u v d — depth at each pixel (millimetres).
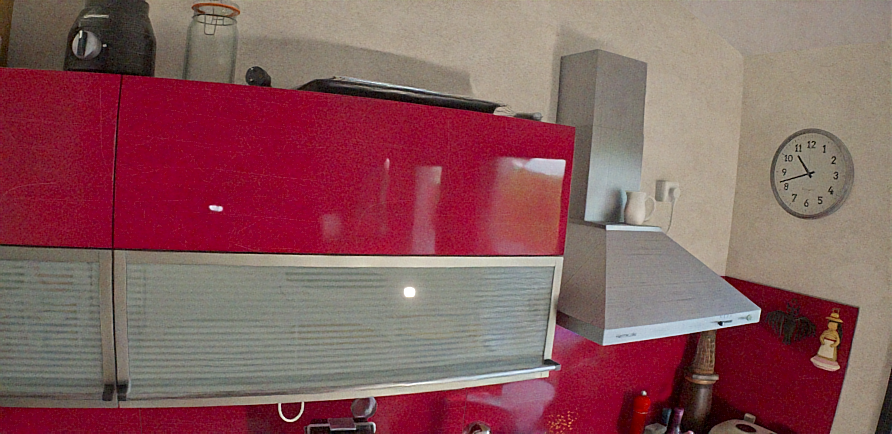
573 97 1482
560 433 1701
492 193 1071
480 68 1437
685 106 1783
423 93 1038
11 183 719
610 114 1426
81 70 816
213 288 1196
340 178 943
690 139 1809
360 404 1395
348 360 1152
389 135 971
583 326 1119
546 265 1145
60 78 734
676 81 1753
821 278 1598
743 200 1914
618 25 1621
